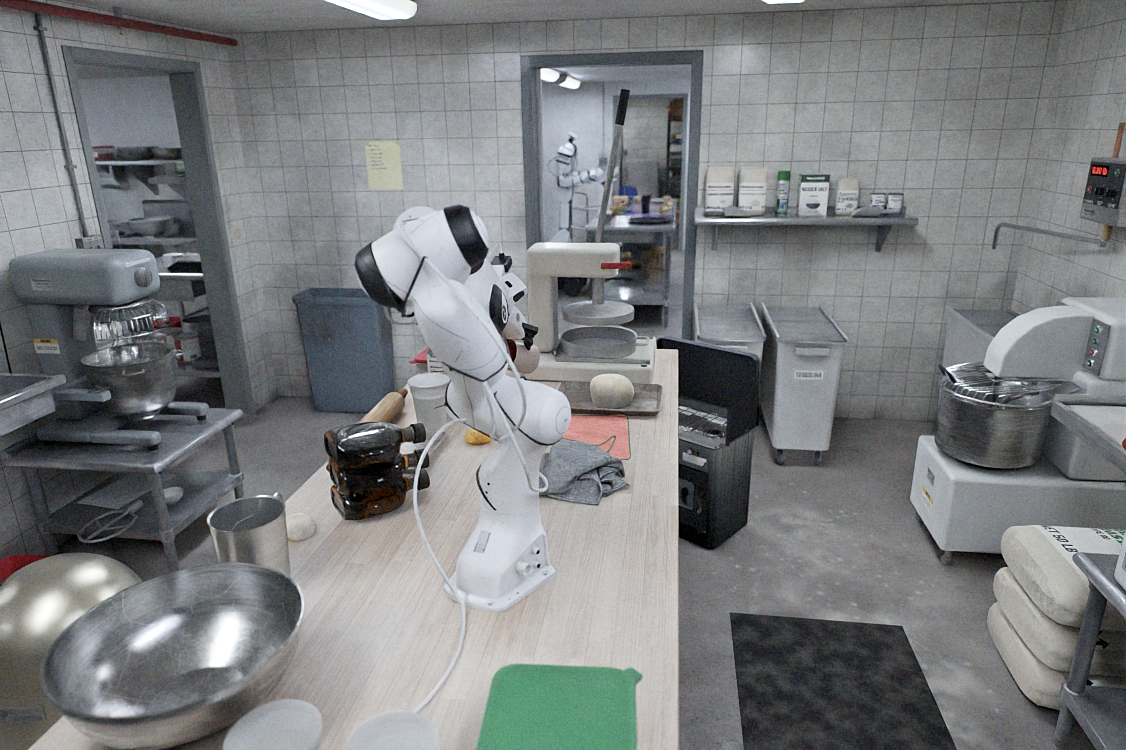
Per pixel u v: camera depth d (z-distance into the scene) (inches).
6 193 115.32
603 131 393.96
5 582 67.07
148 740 37.67
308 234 181.63
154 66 146.70
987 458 111.22
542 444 50.66
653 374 100.28
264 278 187.14
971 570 115.75
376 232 178.84
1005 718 87.18
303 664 47.15
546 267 98.20
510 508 53.57
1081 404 92.43
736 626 103.51
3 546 116.74
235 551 51.98
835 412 175.81
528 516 54.34
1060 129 143.87
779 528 128.68
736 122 158.87
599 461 69.99
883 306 166.40
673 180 475.16
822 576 114.93
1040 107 149.40
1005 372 110.80
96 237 131.19
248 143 176.63
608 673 40.23
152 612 47.71
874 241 162.30
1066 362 109.02
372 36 164.58
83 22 129.13
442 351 46.07
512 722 37.08
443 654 47.81
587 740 35.91
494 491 53.38
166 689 45.21
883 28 149.17
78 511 122.69
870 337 169.01
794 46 152.60
